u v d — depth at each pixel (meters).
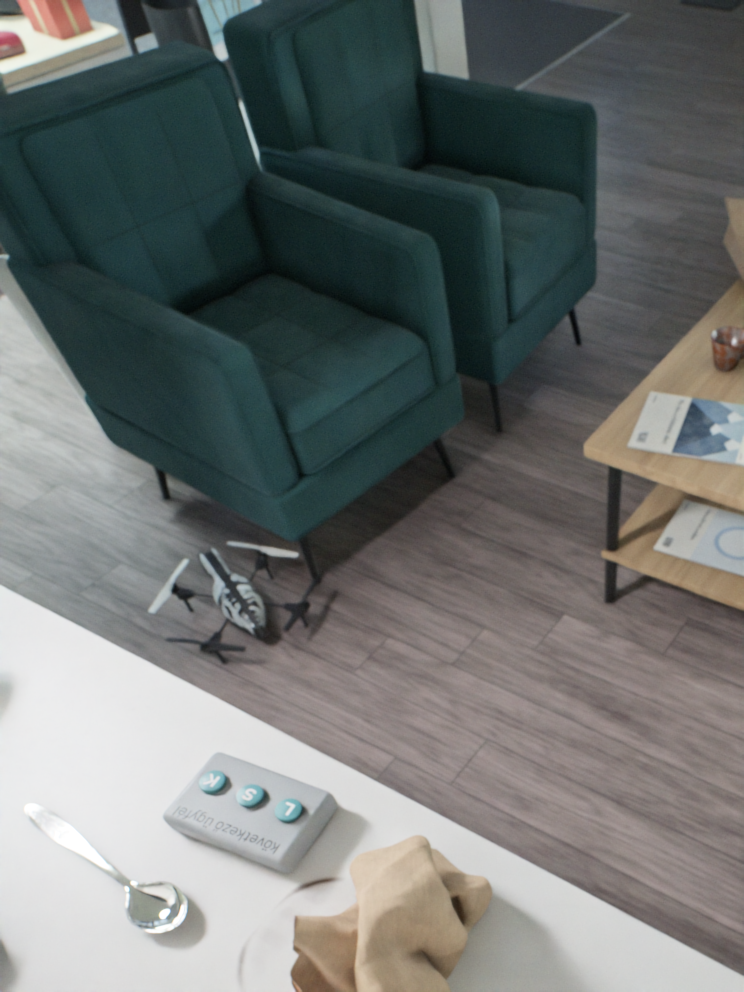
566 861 1.560
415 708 1.788
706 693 1.797
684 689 1.805
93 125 1.616
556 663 1.857
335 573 2.043
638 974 0.504
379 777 1.683
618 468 1.632
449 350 1.945
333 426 1.755
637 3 4.448
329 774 0.596
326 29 1.926
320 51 1.920
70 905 0.539
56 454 2.329
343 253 1.847
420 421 1.980
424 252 1.748
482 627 1.928
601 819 1.614
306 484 1.785
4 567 2.064
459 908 0.508
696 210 3.152
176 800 0.560
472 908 0.501
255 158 1.898
